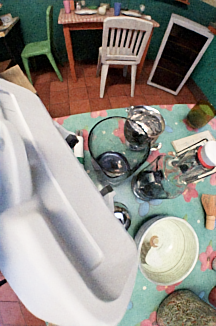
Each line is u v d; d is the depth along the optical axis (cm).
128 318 20.0
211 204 27.8
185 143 36.5
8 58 127.4
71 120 35.9
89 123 36.0
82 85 144.5
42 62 152.7
